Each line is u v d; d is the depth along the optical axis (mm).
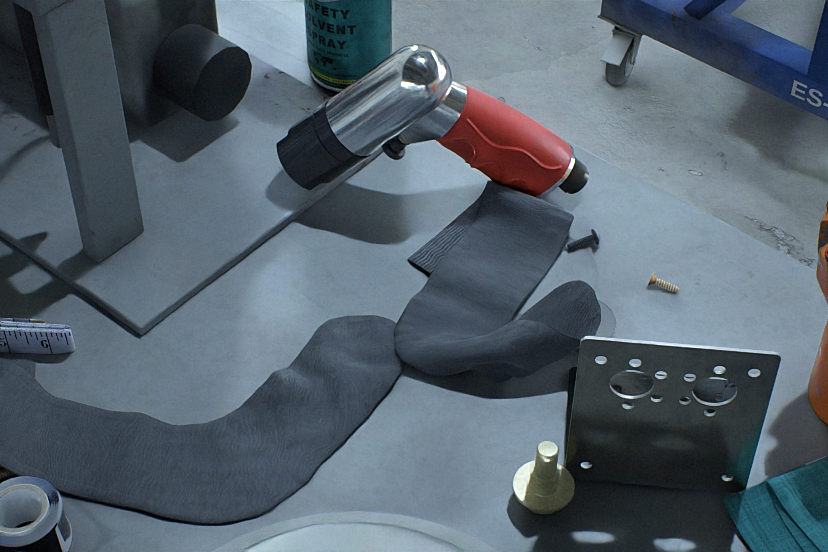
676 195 2254
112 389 877
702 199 2248
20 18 847
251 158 1010
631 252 959
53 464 833
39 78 876
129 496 819
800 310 923
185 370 887
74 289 934
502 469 836
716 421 778
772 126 2369
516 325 865
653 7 2299
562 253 958
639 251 959
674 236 969
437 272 933
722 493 825
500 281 929
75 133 863
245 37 1119
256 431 852
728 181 2276
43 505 781
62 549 789
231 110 1020
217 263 939
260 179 995
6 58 1087
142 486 823
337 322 904
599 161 1021
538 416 863
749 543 798
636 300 929
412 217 981
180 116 1041
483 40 2526
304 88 1063
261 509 814
